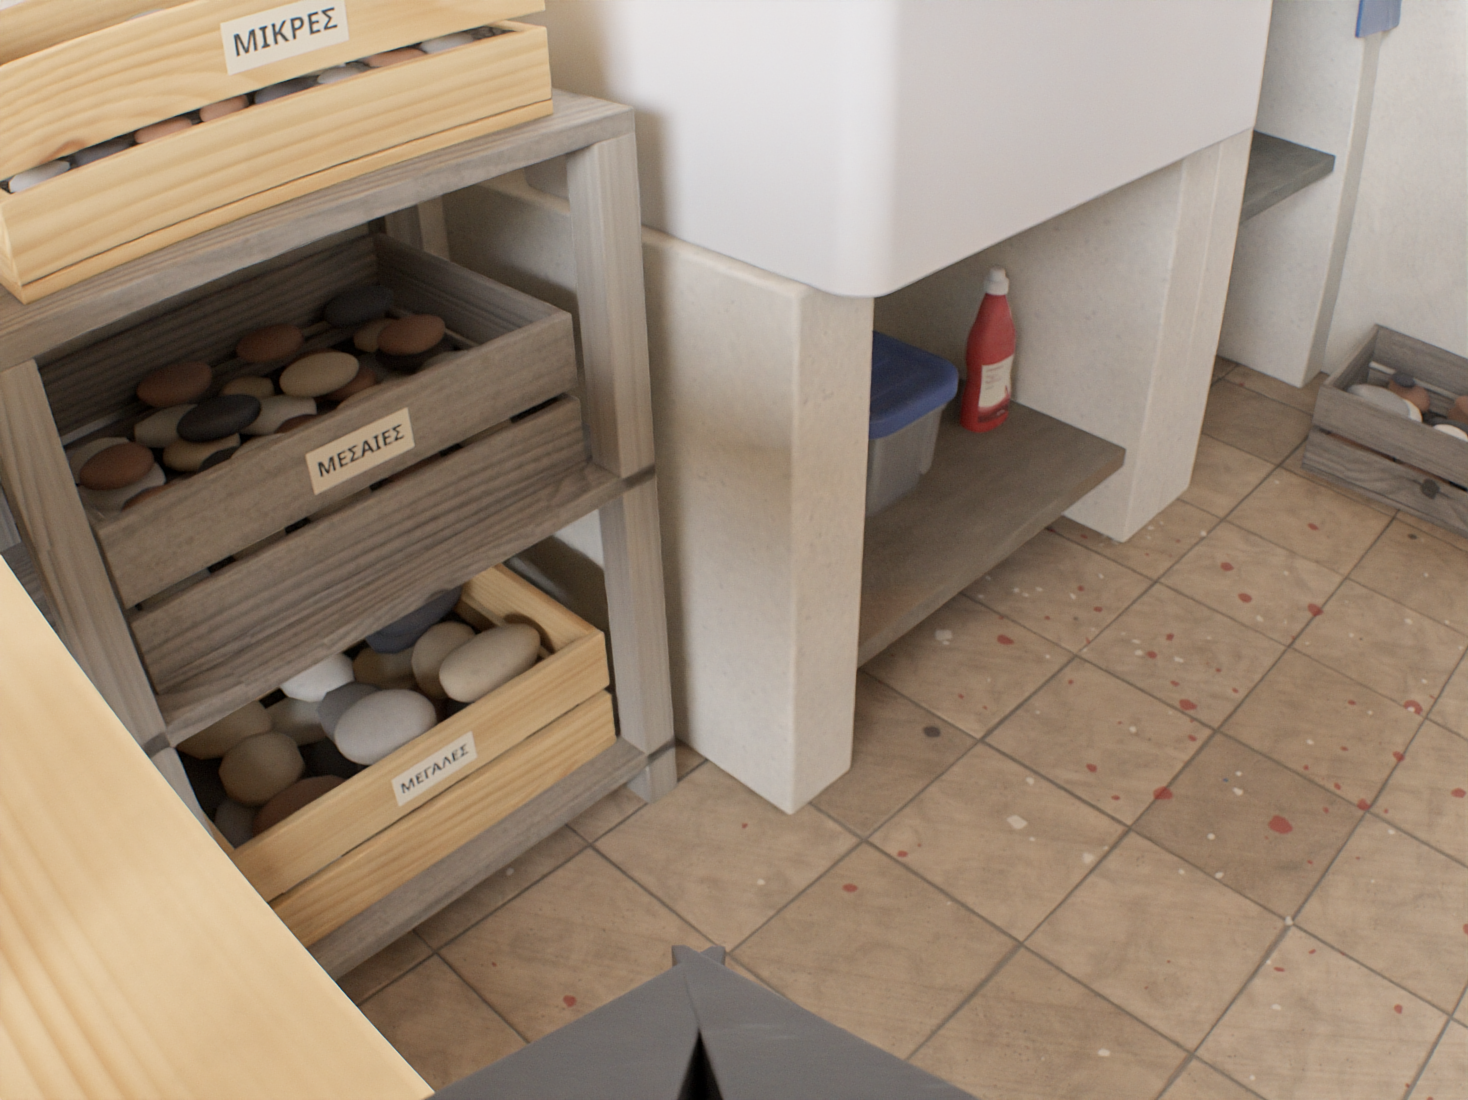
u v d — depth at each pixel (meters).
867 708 1.468
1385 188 1.863
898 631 1.372
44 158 0.656
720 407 1.104
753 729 1.307
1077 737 1.419
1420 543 1.697
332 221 0.788
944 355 1.791
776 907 1.241
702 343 1.081
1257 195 1.638
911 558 1.446
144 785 0.293
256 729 1.224
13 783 0.292
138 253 0.731
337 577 0.963
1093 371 1.614
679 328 1.094
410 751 1.104
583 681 1.238
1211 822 1.303
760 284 0.996
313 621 0.950
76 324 0.687
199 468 0.967
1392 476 1.747
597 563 1.383
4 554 1.037
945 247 0.989
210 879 0.269
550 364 1.030
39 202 0.666
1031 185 1.042
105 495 0.947
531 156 0.880
